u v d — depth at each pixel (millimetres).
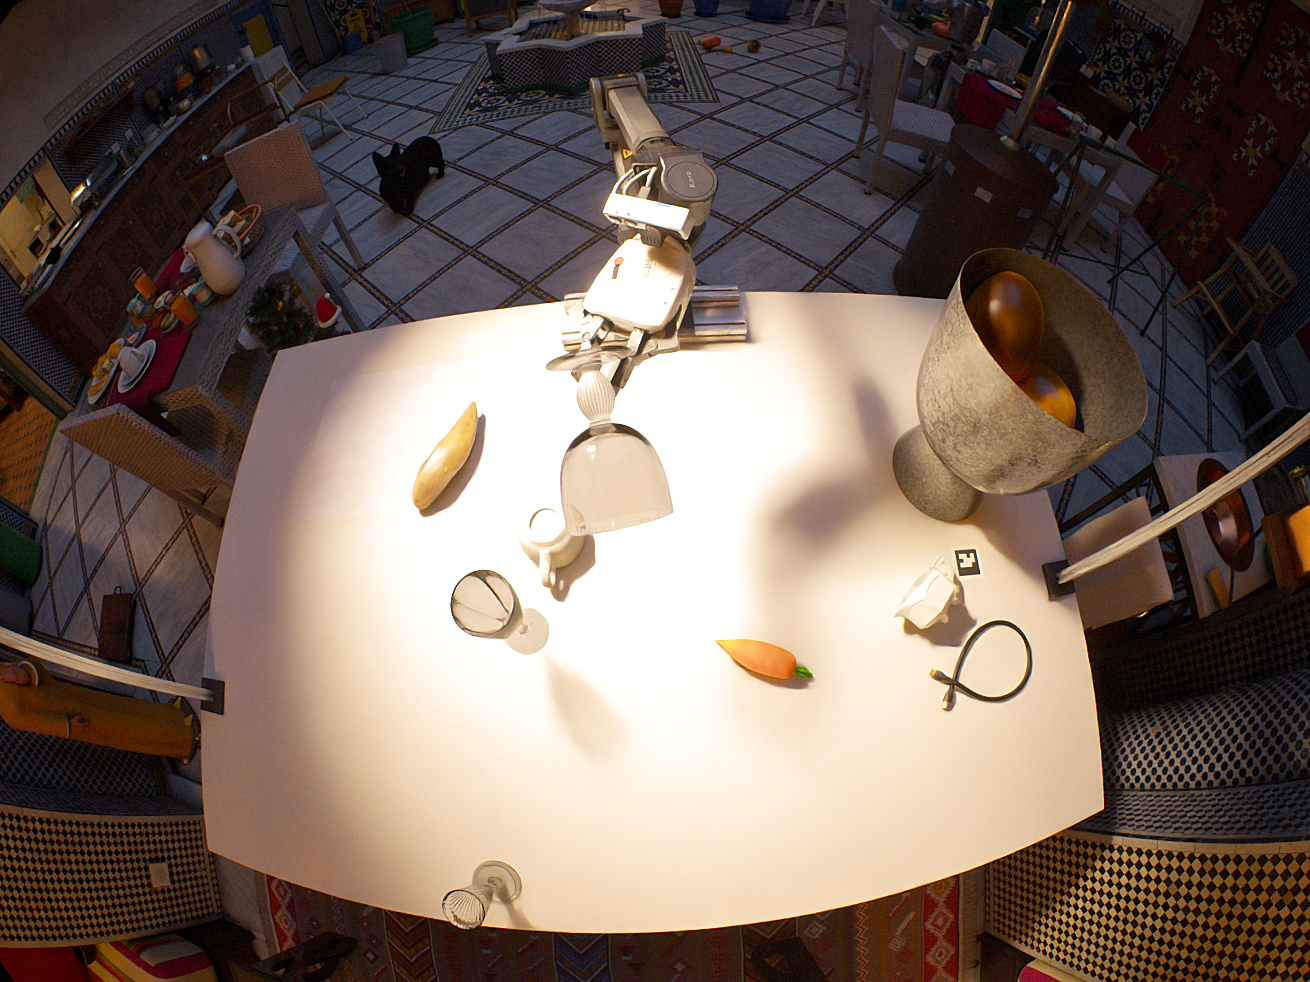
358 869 520
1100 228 2513
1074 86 2509
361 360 885
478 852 551
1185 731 721
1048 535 742
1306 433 228
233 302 1069
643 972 985
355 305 2014
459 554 727
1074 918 646
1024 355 520
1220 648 818
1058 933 676
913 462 741
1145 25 1555
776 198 2301
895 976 942
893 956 975
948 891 1052
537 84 2927
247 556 714
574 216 2222
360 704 627
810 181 2388
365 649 662
